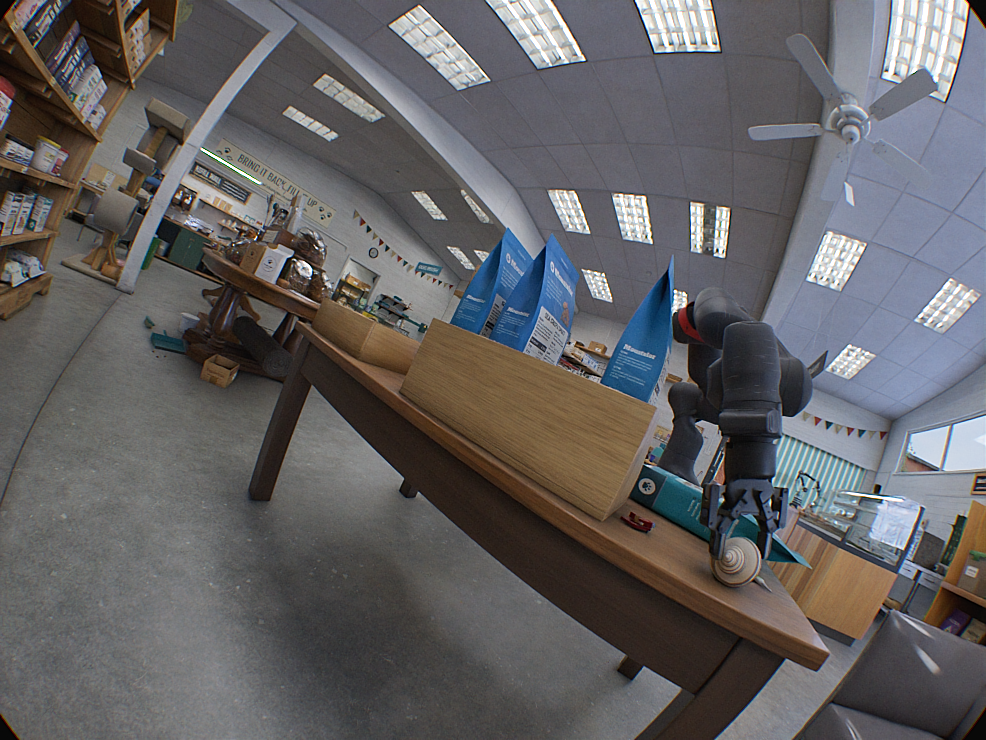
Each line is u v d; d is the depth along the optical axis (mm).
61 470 520
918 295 2278
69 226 2827
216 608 575
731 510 366
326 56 2816
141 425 990
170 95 3943
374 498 1565
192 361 1870
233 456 1238
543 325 662
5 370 514
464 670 778
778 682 960
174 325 2273
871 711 247
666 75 2134
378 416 767
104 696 187
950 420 2406
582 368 4299
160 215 2227
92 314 1422
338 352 869
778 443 5754
